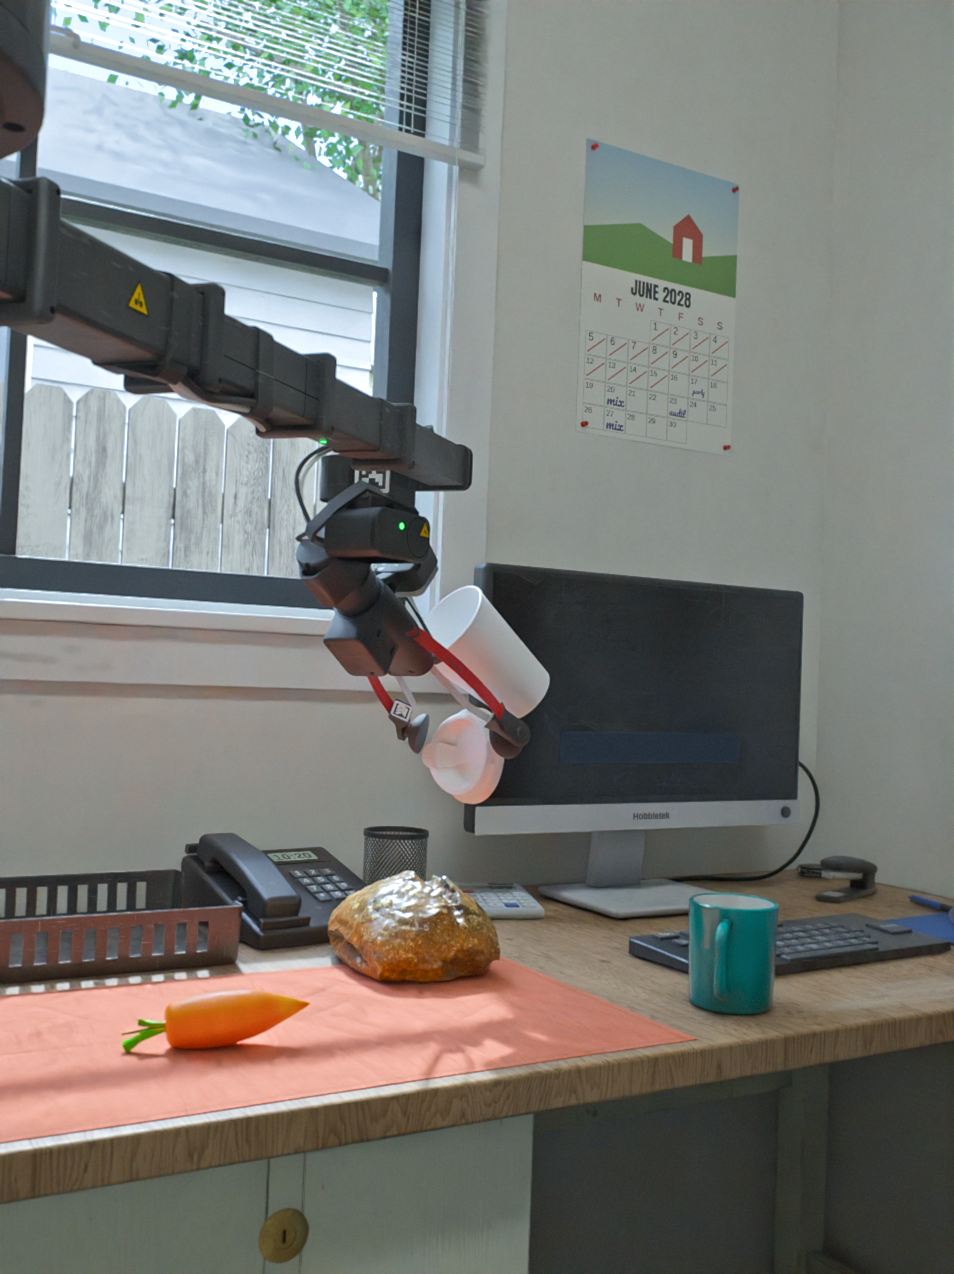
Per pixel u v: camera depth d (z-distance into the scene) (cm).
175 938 118.4
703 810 167.6
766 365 200.8
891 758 191.8
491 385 172.7
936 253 189.5
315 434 75.0
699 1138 192.1
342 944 123.0
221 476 361.5
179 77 148.1
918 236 192.7
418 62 164.6
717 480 195.3
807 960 128.4
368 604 101.6
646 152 188.9
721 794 169.5
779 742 174.9
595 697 158.9
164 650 149.3
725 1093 186.5
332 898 139.5
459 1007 109.0
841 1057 108.4
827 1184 198.4
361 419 81.0
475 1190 93.1
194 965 119.5
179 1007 93.4
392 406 85.1
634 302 187.3
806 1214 191.2
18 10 31.0
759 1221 198.1
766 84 201.5
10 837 141.5
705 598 168.3
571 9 182.2
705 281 194.3
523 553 176.9
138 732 149.0
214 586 161.2
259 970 119.7
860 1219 192.3
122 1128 78.0
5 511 149.4
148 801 149.5
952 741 182.2
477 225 171.8
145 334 58.0
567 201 181.4
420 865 155.8
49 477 337.1
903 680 190.6
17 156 152.0
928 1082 182.7
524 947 134.6
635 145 187.9
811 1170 191.8
